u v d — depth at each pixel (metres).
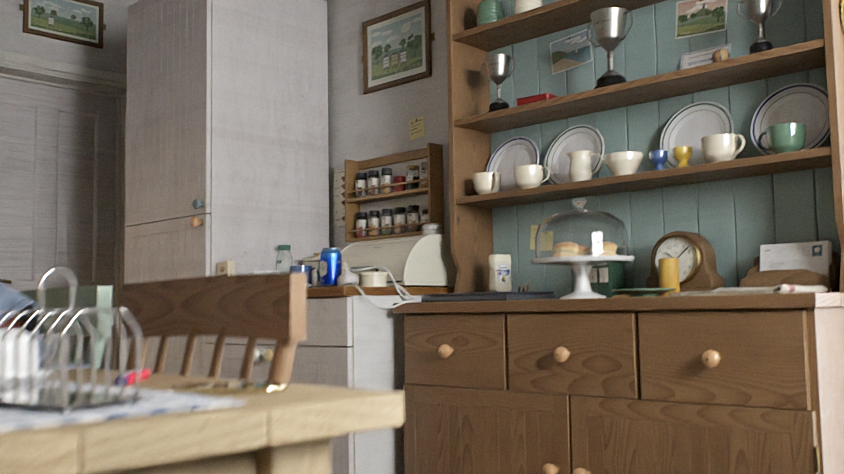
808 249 2.042
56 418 0.634
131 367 1.231
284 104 3.291
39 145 4.057
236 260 3.083
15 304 1.146
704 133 2.298
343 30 3.439
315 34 3.428
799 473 1.707
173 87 3.211
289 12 3.340
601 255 2.117
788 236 2.153
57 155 4.117
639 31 2.477
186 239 3.092
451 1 2.757
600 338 2.040
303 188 3.328
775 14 2.203
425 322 2.443
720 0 2.308
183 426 0.655
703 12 2.340
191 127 3.106
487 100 2.854
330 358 2.488
